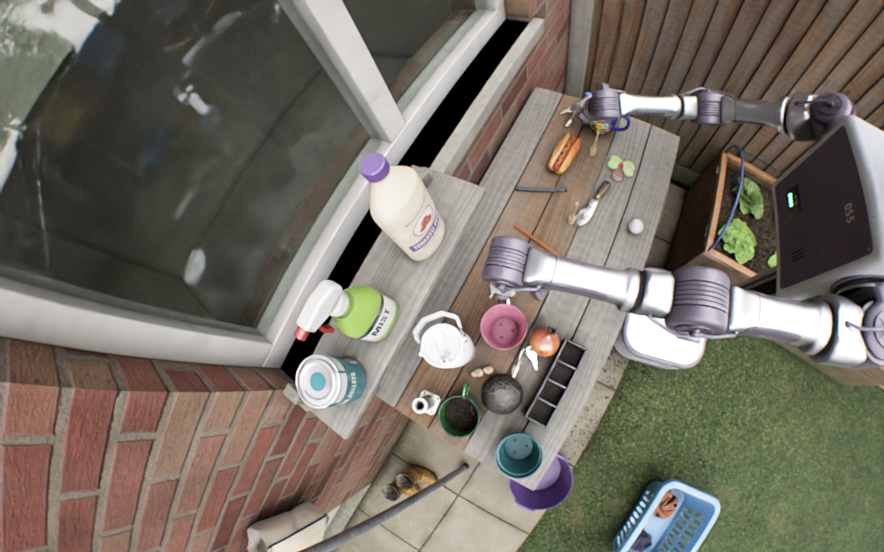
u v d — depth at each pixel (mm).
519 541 1314
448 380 820
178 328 389
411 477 1368
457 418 758
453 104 726
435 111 733
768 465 1031
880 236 186
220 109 1331
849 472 787
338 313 403
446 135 703
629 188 827
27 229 648
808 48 497
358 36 431
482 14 731
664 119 1278
